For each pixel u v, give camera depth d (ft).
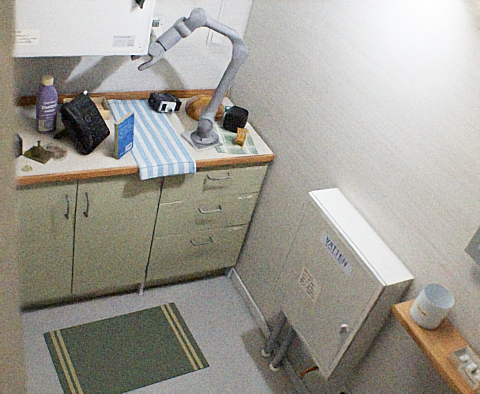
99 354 8.211
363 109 6.543
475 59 5.029
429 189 5.765
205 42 8.596
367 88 6.435
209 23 7.022
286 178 8.195
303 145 7.720
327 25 6.934
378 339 6.735
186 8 8.059
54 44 6.203
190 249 9.024
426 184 5.795
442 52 5.375
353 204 6.910
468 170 5.277
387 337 6.584
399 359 6.425
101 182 7.319
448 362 5.194
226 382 8.349
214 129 8.502
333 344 6.815
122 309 9.011
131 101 8.605
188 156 7.749
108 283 8.709
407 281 6.080
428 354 5.247
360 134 6.645
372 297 6.078
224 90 7.601
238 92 9.173
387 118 6.203
